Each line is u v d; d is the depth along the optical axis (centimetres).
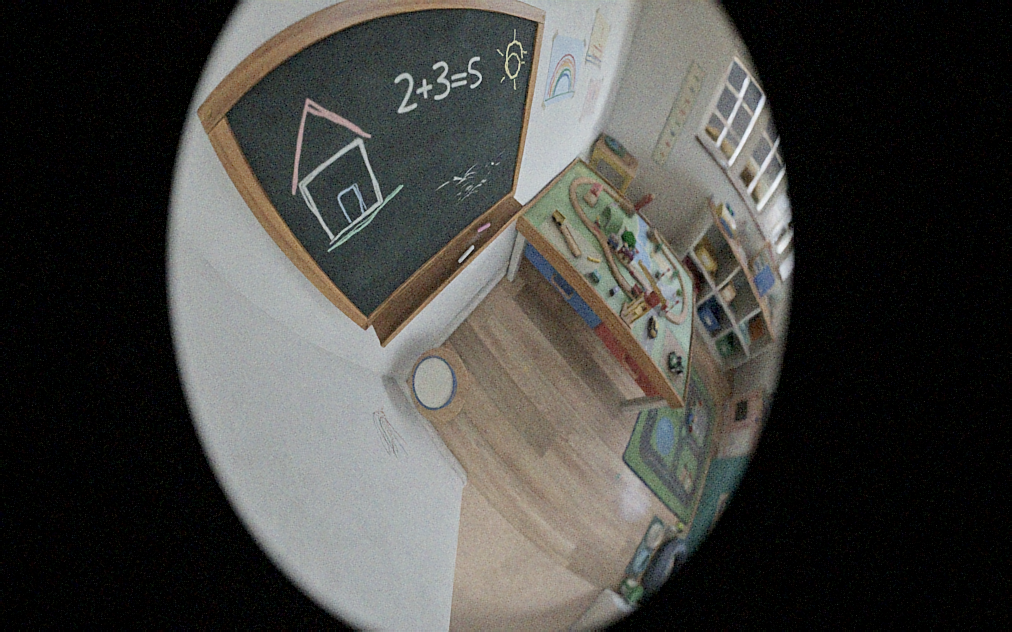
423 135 30.0
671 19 44.3
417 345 81.7
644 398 67.8
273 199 14.7
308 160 17.0
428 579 12.0
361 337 46.8
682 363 47.6
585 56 52.8
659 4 44.6
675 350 55.7
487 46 27.0
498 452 77.3
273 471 7.0
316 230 22.7
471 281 90.1
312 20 7.9
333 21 9.8
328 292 29.0
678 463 53.8
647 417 77.6
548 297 119.9
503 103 39.4
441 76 25.4
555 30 35.3
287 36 6.8
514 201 66.9
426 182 36.8
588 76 64.5
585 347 104.2
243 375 9.4
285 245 18.3
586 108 83.6
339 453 20.4
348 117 18.7
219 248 9.0
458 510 39.6
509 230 92.4
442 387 59.5
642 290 70.9
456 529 30.3
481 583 38.0
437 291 48.7
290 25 6.4
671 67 67.5
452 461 67.7
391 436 42.4
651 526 37.0
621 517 48.8
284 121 11.9
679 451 58.2
